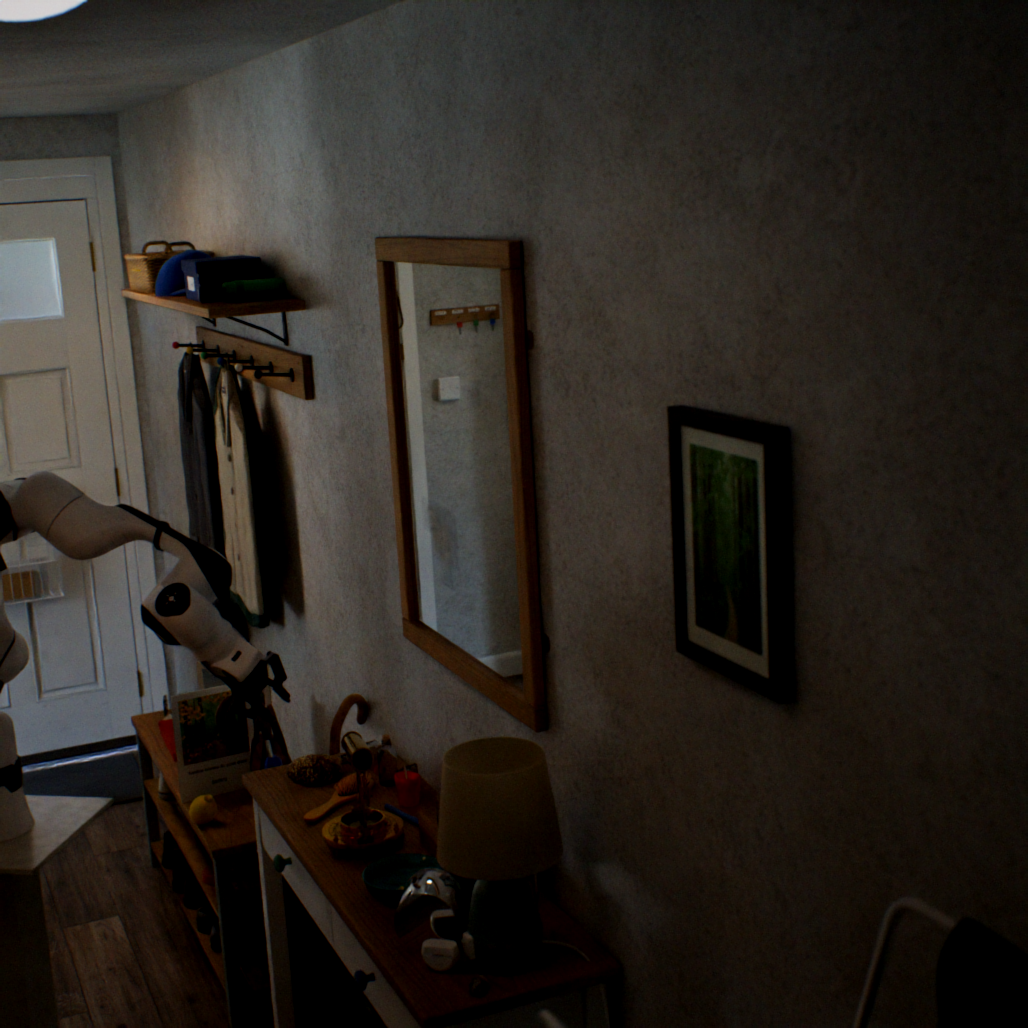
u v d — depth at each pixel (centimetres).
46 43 297.6
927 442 150.7
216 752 396.0
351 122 300.7
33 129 525.8
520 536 243.3
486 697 273.9
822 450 167.4
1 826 299.3
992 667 146.2
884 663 162.1
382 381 304.4
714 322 184.7
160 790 446.5
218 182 409.9
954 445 147.0
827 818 176.3
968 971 137.1
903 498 155.4
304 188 336.5
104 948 421.0
